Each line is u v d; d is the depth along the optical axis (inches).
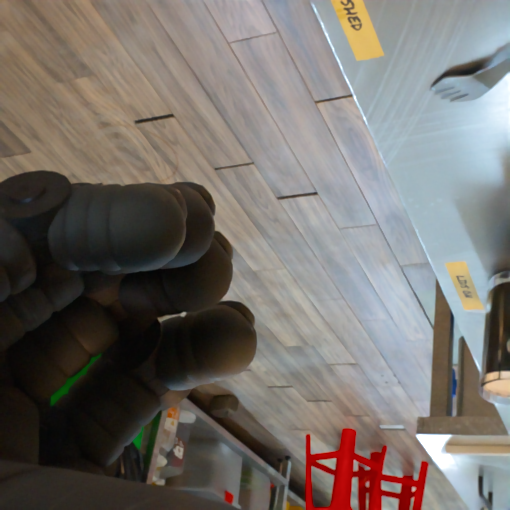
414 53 25.81
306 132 82.83
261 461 169.50
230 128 84.23
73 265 4.46
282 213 96.67
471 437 62.79
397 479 169.00
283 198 94.05
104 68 79.12
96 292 5.31
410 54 25.87
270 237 101.88
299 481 201.02
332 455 160.61
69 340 5.55
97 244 4.30
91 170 95.01
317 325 121.91
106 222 4.28
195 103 81.57
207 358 5.82
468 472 68.57
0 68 81.54
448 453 64.80
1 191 4.46
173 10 71.09
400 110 28.23
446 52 25.56
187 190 5.08
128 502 2.48
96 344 5.69
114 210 4.28
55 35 76.16
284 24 70.51
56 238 4.32
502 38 24.72
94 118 86.26
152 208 4.29
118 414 5.90
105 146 90.39
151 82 79.82
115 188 4.45
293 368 138.05
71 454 5.75
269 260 107.00
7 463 2.86
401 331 119.30
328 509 156.11
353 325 120.01
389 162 30.85
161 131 86.42
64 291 5.08
